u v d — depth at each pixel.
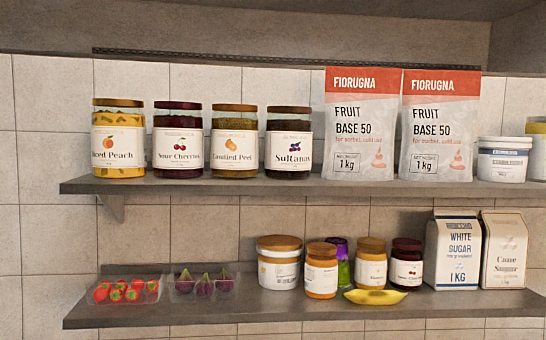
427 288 1.135
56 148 1.124
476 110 1.085
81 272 1.170
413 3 3.491
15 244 1.141
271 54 3.817
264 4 3.608
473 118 1.078
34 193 1.131
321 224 1.239
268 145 1.027
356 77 1.055
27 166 1.121
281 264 1.072
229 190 0.912
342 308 0.990
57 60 1.100
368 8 3.655
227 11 3.728
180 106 0.959
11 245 1.140
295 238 1.150
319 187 0.936
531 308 1.036
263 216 1.215
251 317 0.952
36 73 1.097
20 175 1.122
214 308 0.970
